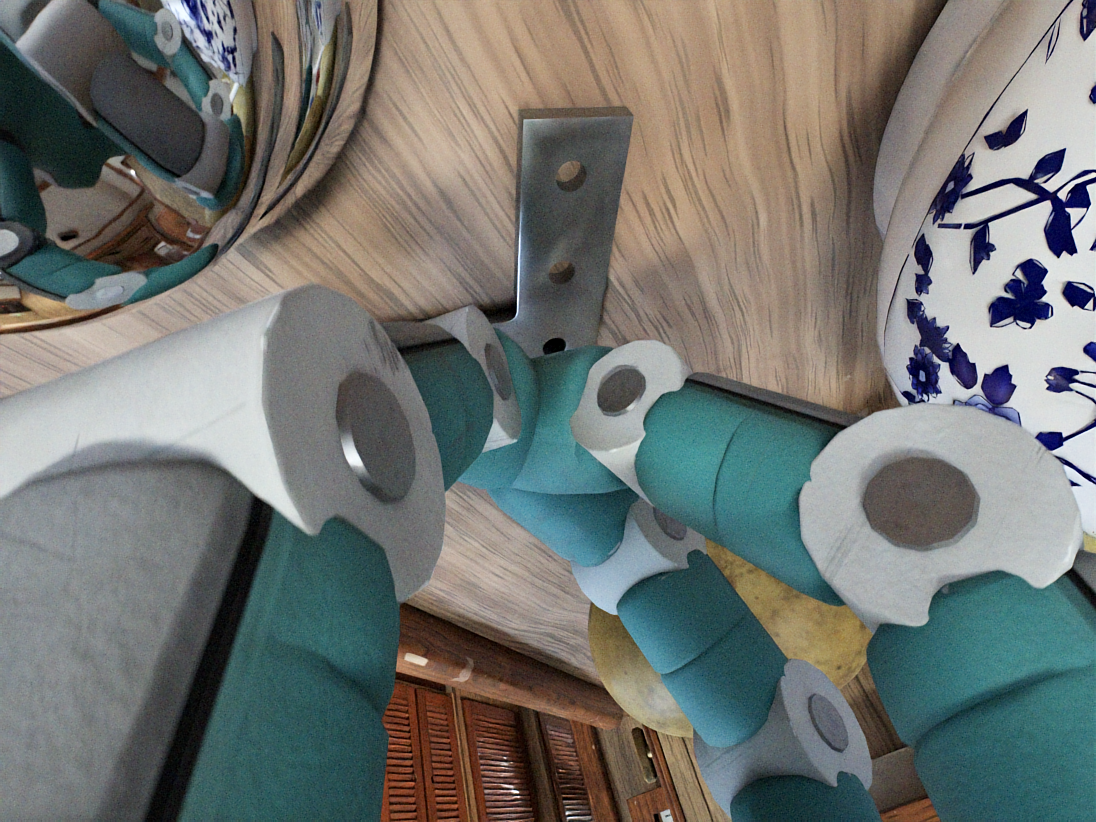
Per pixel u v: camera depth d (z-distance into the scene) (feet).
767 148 0.365
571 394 0.239
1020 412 0.273
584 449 0.236
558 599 0.815
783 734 0.247
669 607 0.271
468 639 0.808
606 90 0.312
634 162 0.348
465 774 8.526
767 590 0.527
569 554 0.291
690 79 0.320
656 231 0.390
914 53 0.344
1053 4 0.223
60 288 0.179
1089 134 0.210
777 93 0.340
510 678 0.872
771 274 0.450
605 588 0.293
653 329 0.460
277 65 0.176
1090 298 0.223
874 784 1.205
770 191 0.391
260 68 0.169
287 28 0.177
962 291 0.267
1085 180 0.213
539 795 10.062
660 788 4.301
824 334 0.524
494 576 0.709
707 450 0.185
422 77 0.284
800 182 0.392
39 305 0.183
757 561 0.179
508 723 10.273
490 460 0.230
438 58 0.280
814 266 0.456
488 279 0.383
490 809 8.577
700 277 0.432
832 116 0.361
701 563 0.283
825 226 0.427
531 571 0.726
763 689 0.258
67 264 0.172
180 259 0.194
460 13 0.269
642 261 0.406
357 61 0.246
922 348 0.305
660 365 0.221
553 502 0.278
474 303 0.394
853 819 0.230
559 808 10.024
